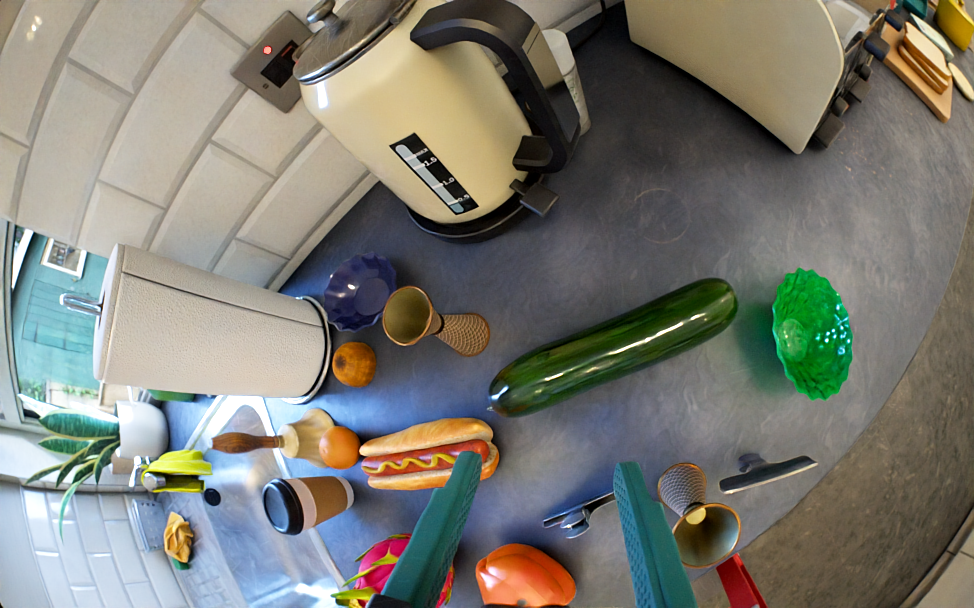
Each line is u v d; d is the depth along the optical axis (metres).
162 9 0.129
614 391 0.290
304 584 0.551
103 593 0.256
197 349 0.257
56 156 0.129
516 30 0.154
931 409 0.513
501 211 0.345
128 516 0.536
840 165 0.229
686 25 0.247
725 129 0.292
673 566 0.084
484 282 0.362
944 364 0.507
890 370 0.175
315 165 0.384
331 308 0.405
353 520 0.360
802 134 0.219
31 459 0.261
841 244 0.222
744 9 0.169
